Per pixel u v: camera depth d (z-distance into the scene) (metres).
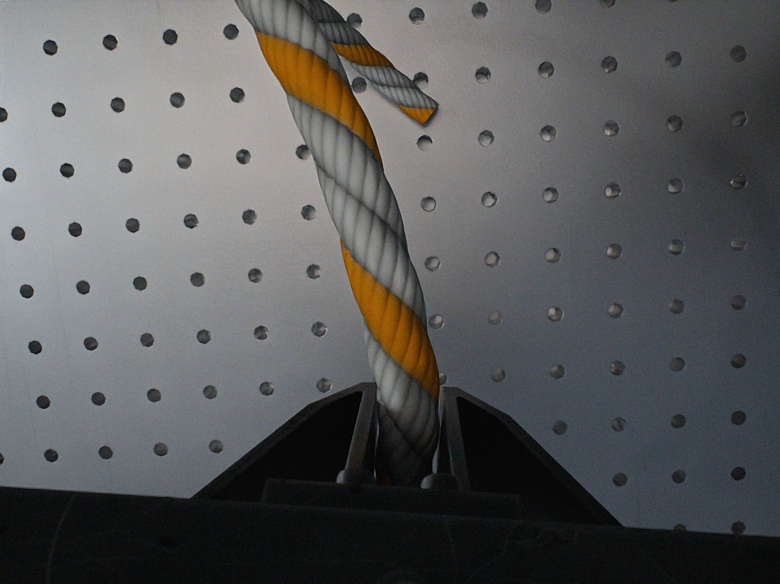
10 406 0.291
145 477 0.293
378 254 0.101
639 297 0.273
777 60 0.258
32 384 0.289
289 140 0.270
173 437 0.290
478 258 0.273
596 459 0.283
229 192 0.274
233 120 0.269
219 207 0.275
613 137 0.264
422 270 0.275
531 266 0.273
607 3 0.267
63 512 0.052
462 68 0.263
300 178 0.272
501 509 0.057
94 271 0.281
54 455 0.300
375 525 0.051
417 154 0.268
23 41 0.269
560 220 0.270
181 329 0.283
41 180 0.276
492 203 0.281
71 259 0.280
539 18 0.259
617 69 0.261
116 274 0.280
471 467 0.119
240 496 0.098
